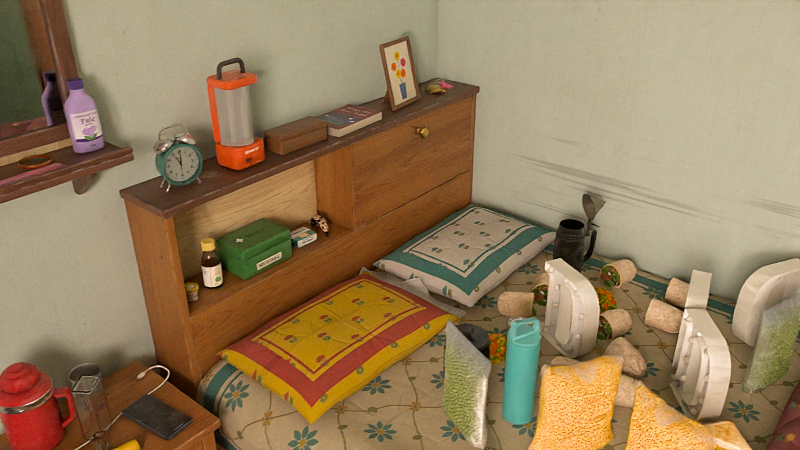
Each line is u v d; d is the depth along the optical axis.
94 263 1.671
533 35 2.189
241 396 1.705
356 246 2.141
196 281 1.868
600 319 1.887
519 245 2.179
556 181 2.326
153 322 1.821
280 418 1.632
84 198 1.603
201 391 1.774
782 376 1.748
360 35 2.134
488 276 2.042
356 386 1.659
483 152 2.478
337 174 2.069
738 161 1.925
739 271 2.034
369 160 2.069
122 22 1.549
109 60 1.552
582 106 2.168
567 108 2.204
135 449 1.496
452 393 1.584
